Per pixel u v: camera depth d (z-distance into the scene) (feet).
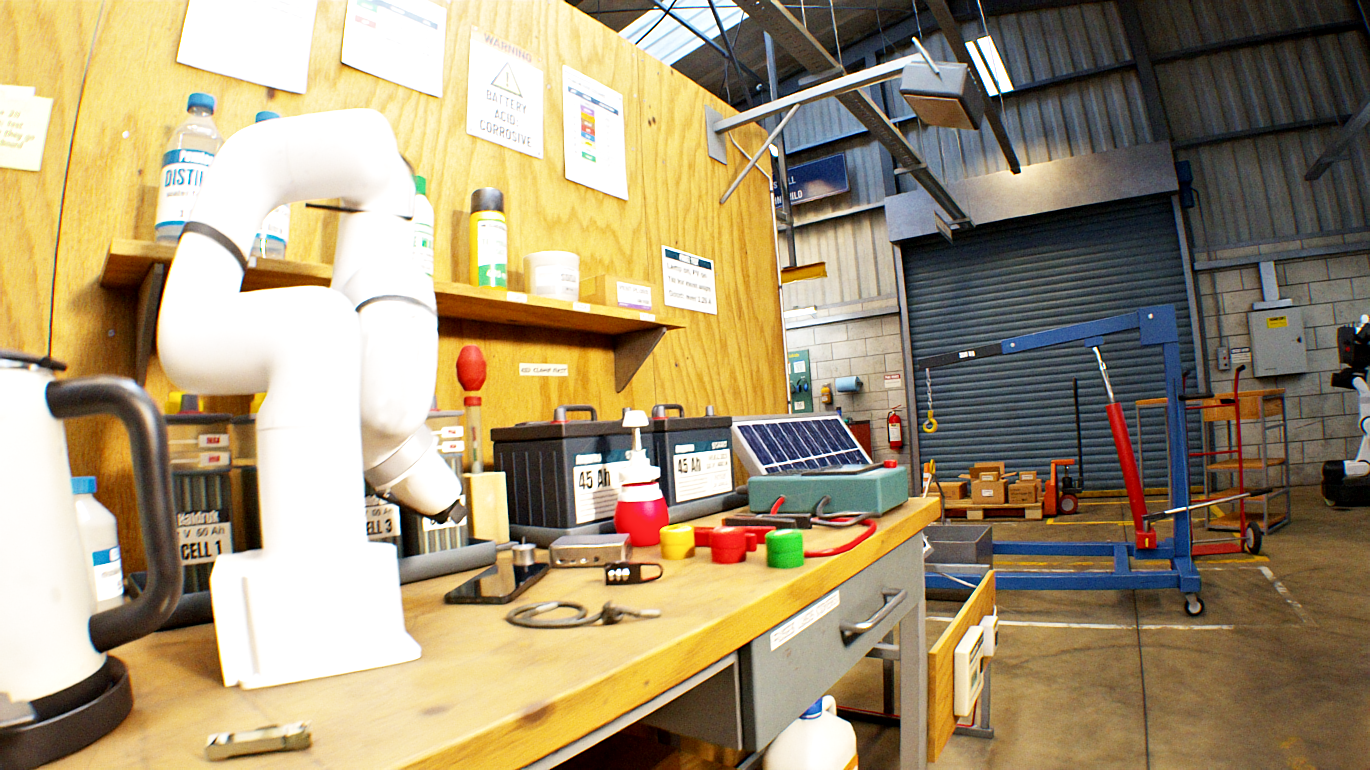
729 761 5.521
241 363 1.329
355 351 1.467
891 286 24.374
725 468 3.912
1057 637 7.918
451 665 1.335
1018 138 21.243
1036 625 8.529
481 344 3.786
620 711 1.301
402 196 1.928
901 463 23.499
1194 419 17.123
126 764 0.743
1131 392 18.413
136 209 2.213
